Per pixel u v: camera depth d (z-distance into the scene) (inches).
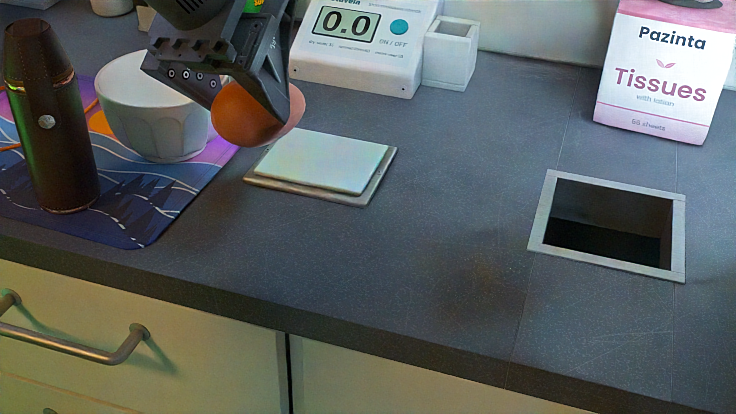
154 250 25.50
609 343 22.69
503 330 23.01
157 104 31.04
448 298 24.03
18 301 27.91
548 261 25.52
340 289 24.24
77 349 25.83
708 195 28.67
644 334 23.01
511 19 36.57
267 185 28.28
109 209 27.02
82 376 29.54
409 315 23.41
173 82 24.76
